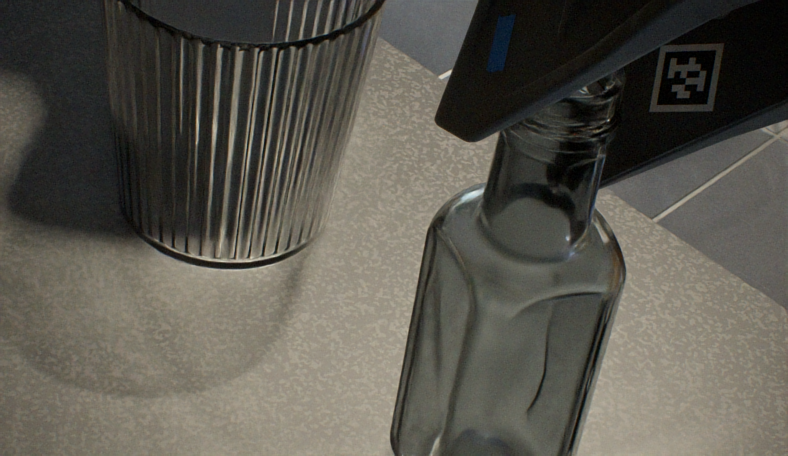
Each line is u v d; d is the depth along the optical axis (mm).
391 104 627
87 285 548
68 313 539
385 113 623
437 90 635
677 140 442
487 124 415
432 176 602
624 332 560
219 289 553
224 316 545
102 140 596
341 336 545
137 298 547
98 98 611
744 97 435
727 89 438
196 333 539
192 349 534
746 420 539
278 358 536
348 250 572
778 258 1994
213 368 530
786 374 555
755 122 436
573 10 403
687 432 533
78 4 647
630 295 572
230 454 508
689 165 2092
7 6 641
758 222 2034
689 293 576
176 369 528
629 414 536
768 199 2064
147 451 505
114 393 519
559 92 405
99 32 637
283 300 553
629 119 452
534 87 407
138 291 549
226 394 523
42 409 512
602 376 545
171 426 512
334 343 542
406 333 549
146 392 520
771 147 2132
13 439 503
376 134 614
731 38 441
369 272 566
